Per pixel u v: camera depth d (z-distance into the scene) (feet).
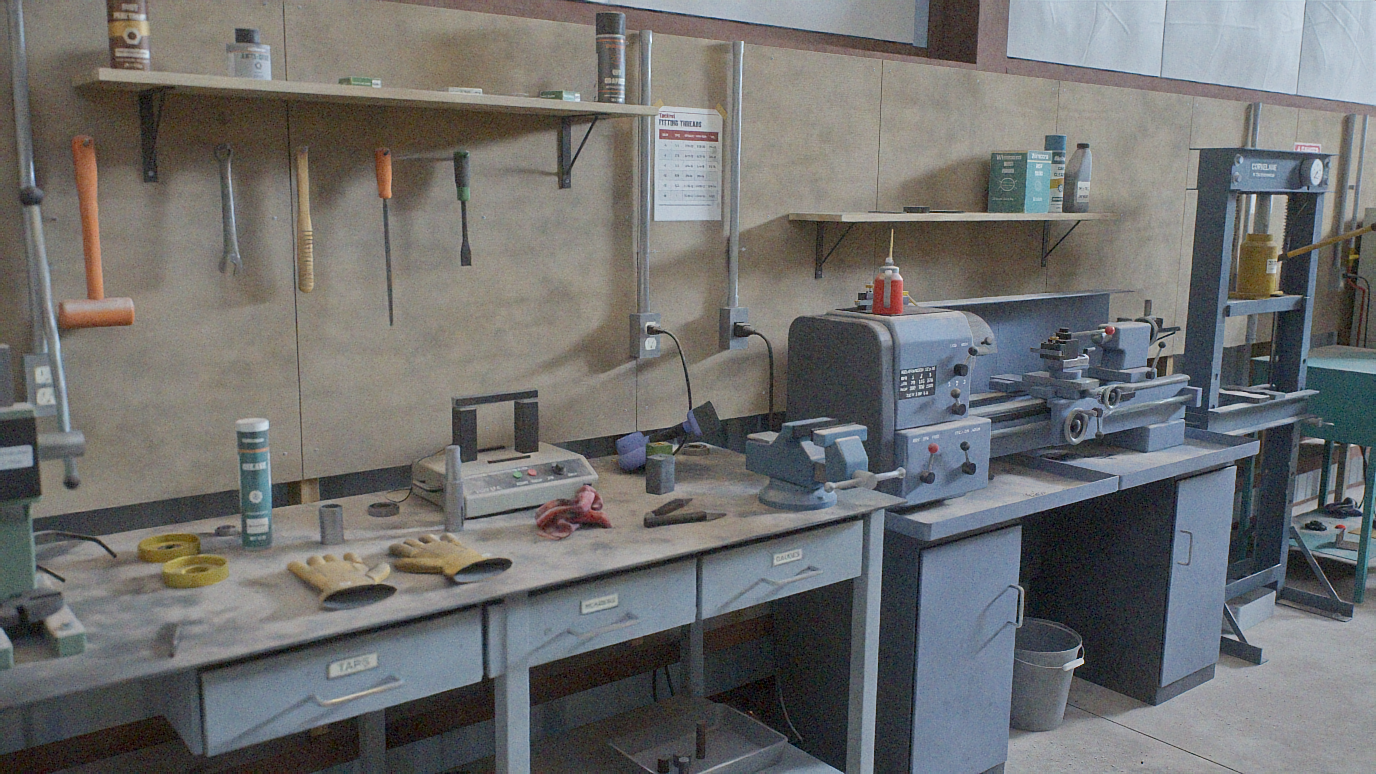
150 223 7.121
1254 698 12.036
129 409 7.194
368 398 8.159
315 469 7.991
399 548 6.786
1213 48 15.427
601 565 6.747
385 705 6.089
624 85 8.629
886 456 9.188
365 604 6.037
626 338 9.473
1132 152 13.643
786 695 10.470
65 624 5.376
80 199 6.753
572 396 9.224
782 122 10.196
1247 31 15.741
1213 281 12.910
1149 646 11.798
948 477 9.591
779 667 10.510
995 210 11.864
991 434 10.113
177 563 6.505
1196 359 13.147
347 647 5.909
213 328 7.439
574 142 8.911
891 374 9.156
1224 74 15.808
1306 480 19.411
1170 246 14.452
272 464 7.800
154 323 7.215
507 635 6.486
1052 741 11.026
